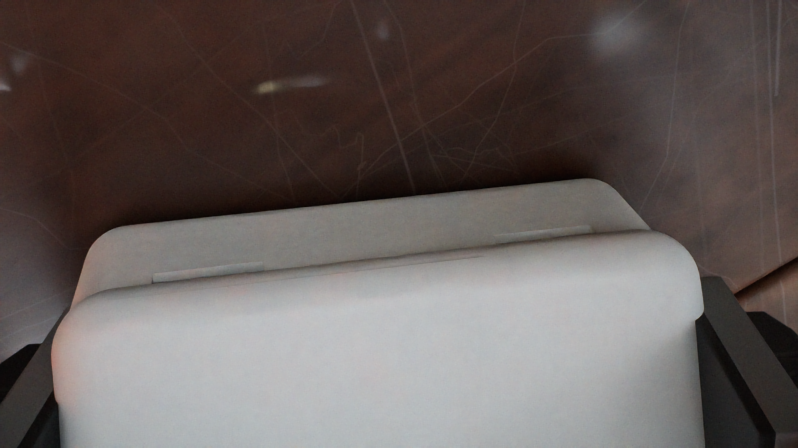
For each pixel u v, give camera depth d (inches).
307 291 4.33
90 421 4.13
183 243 4.87
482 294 4.43
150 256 4.76
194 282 4.38
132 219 5.21
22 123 4.79
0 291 5.30
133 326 4.18
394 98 5.11
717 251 6.18
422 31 4.93
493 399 4.41
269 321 4.27
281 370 4.27
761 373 4.18
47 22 4.54
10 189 4.97
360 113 5.12
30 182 4.97
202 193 5.20
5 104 4.72
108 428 4.14
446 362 4.39
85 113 4.82
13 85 4.68
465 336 4.41
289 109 5.03
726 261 6.24
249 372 4.24
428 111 5.20
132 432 4.15
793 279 6.46
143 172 5.06
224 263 4.69
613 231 4.82
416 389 4.36
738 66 5.43
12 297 5.33
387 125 5.19
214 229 4.99
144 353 4.18
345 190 5.37
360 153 5.26
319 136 5.15
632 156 5.63
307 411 4.27
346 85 5.02
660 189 5.81
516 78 5.19
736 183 5.90
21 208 5.04
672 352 4.56
